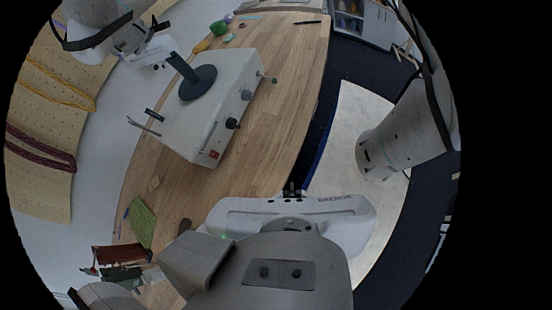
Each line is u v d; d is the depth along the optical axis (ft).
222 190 1.112
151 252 1.260
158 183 1.456
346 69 3.321
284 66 1.166
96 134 1.325
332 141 1.074
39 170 0.500
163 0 1.011
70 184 1.015
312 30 1.131
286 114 1.046
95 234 1.492
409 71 1.640
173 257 0.189
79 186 1.210
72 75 0.674
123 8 0.285
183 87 1.102
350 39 3.335
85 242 1.264
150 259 1.242
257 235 0.246
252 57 0.952
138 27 0.612
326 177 1.031
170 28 1.484
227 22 1.854
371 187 0.805
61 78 0.545
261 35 1.439
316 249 0.169
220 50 1.108
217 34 1.801
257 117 1.148
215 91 0.957
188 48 1.939
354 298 1.350
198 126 0.930
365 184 0.843
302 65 1.085
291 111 1.034
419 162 0.258
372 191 0.791
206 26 1.930
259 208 0.515
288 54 1.183
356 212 0.320
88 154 1.283
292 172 3.499
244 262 0.182
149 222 1.373
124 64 1.274
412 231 1.076
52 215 0.658
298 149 0.946
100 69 0.977
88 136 1.223
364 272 0.555
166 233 1.248
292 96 1.060
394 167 0.493
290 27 1.284
